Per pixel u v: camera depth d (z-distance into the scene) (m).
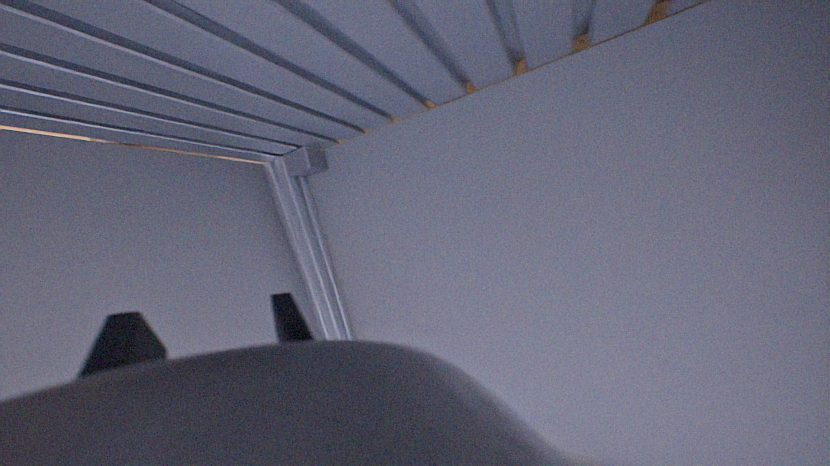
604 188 0.234
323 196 0.401
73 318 0.238
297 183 0.399
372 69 0.202
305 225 0.397
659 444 0.287
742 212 0.199
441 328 0.378
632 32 0.195
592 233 0.250
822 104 0.167
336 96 0.232
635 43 0.196
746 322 0.219
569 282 0.275
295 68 0.195
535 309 0.302
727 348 0.231
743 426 0.245
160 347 0.058
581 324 0.283
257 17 0.141
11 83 0.168
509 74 0.234
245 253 0.367
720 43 0.178
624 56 0.201
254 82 0.196
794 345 0.210
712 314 0.228
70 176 0.239
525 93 0.238
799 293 0.199
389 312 0.418
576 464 0.347
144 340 0.050
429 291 0.366
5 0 0.118
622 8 0.171
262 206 0.390
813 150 0.175
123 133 0.246
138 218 0.276
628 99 0.208
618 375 0.283
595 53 0.208
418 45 0.180
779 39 0.167
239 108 0.229
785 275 0.200
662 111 0.201
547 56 0.214
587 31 0.203
